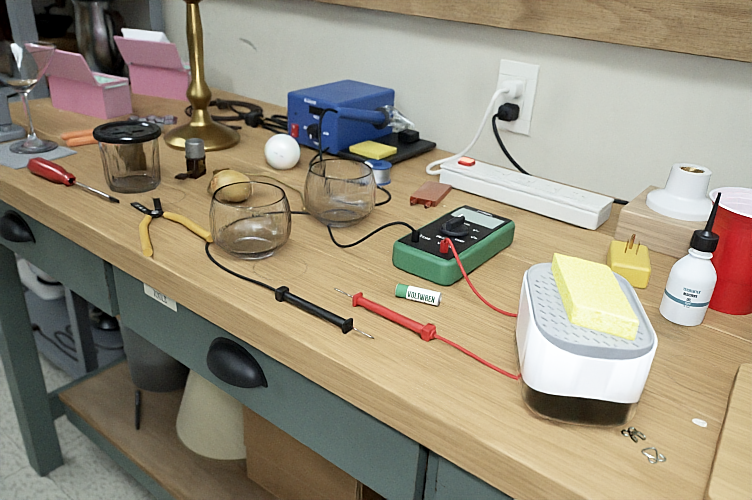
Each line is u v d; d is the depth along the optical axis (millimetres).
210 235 761
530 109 1038
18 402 1459
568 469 468
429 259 700
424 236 743
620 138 968
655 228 806
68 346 1863
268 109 1360
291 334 605
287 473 1218
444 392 540
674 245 798
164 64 1351
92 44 1542
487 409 523
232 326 662
